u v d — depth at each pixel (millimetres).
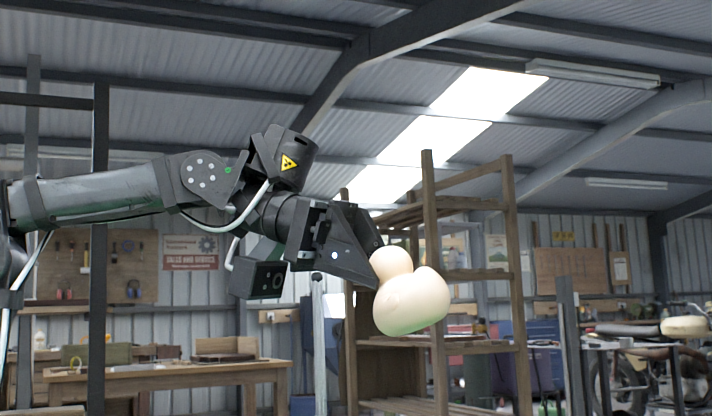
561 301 3735
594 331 6122
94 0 3961
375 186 7734
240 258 790
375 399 3498
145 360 6271
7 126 5509
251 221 785
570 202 9112
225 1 4188
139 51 4744
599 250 9329
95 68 4855
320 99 5216
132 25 4459
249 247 7524
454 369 8271
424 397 3616
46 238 799
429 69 5391
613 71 5405
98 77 4895
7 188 760
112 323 6874
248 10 4305
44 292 6563
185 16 4432
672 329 5312
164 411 6907
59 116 5447
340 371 3544
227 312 7322
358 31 4593
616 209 9614
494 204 2946
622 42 4488
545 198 8797
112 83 4926
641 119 6201
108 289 6792
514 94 5974
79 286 6692
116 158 5910
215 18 4254
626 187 8169
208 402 7113
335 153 6716
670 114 6762
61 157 5737
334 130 6260
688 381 5211
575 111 6452
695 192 9307
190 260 7249
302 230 730
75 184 773
